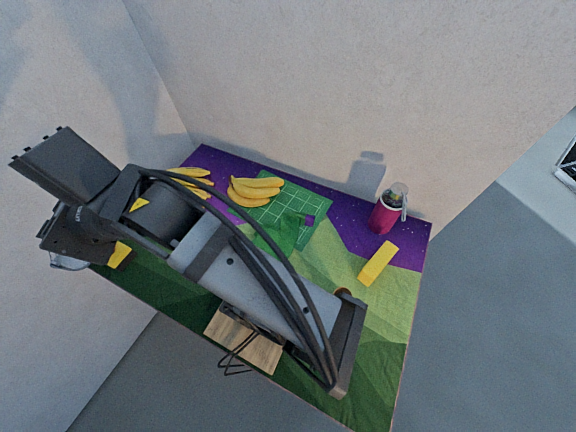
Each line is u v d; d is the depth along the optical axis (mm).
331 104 643
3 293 722
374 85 552
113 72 757
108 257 326
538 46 384
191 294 662
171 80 881
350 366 221
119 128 839
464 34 415
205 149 979
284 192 840
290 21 532
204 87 826
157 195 216
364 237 737
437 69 472
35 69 603
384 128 623
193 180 201
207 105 893
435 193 706
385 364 558
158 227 208
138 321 1318
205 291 665
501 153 535
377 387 535
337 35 509
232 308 476
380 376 546
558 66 391
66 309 920
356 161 757
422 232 739
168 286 677
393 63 500
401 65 495
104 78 742
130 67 795
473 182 621
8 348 792
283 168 972
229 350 585
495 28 392
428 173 665
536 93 429
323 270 686
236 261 227
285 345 309
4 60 554
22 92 598
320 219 775
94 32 678
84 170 219
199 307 643
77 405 1157
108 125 803
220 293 216
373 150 693
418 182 705
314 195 828
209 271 214
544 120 453
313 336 194
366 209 793
